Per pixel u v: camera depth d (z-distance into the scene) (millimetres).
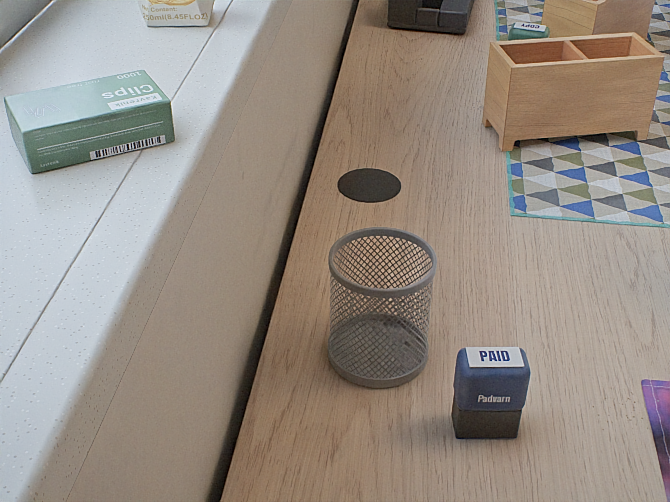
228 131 472
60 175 397
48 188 388
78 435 288
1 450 267
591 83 964
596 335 745
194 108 452
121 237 358
